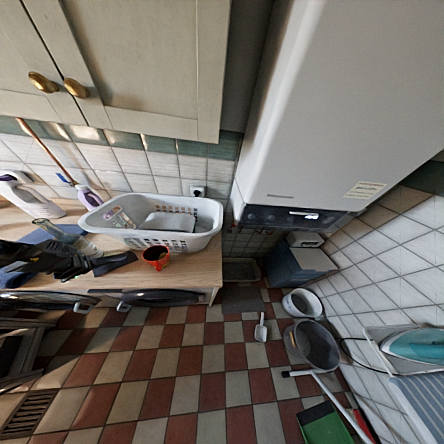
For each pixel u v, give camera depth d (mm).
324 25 196
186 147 632
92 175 720
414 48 216
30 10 212
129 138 592
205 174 745
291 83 242
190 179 765
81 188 626
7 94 283
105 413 672
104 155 643
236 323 1062
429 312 574
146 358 846
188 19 228
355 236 893
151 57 258
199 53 253
